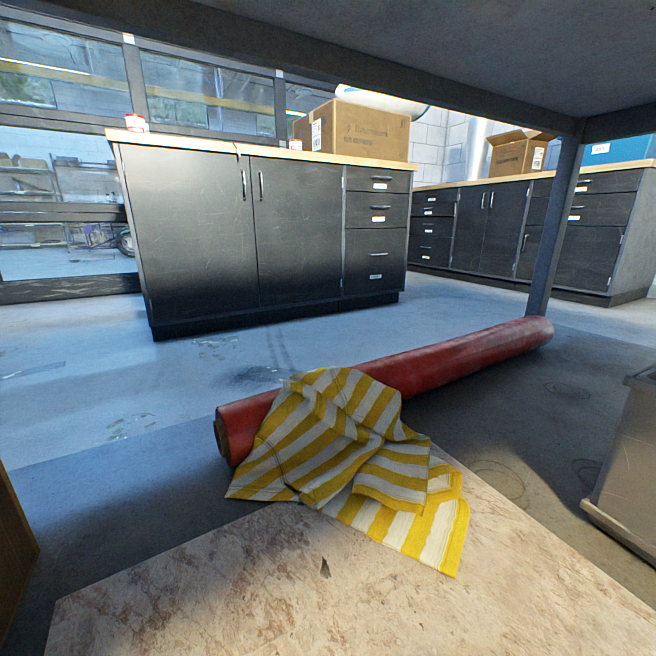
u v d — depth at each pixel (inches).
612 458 13.79
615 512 13.97
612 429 21.91
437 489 16.53
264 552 13.76
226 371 49.21
